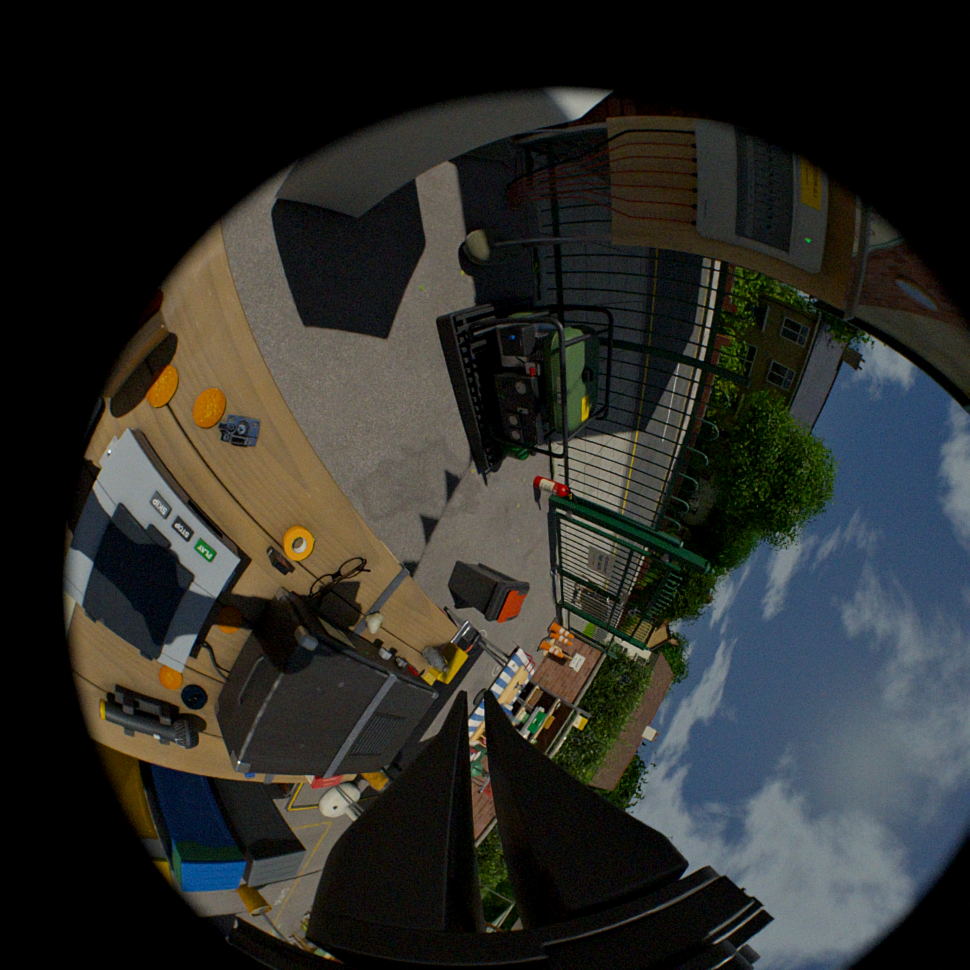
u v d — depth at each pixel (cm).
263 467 22.5
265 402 18.2
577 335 87.6
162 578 9.3
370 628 51.0
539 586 362.6
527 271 97.6
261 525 25.6
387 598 56.7
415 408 105.6
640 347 119.7
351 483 96.8
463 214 46.1
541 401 129.3
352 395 76.0
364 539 45.3
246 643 26.1
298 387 54.8
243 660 24.6
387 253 42.9
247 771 17.6
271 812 56.7
